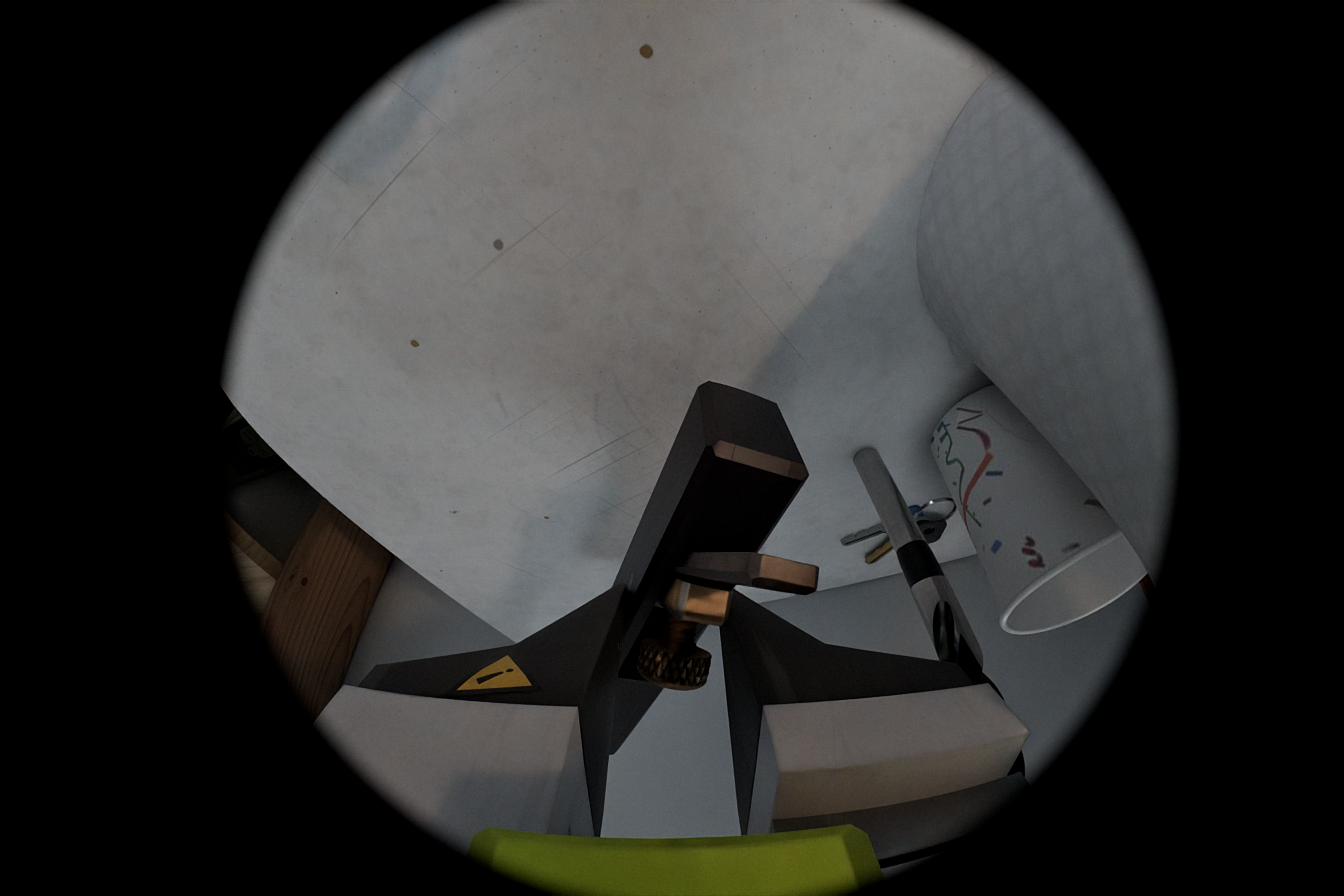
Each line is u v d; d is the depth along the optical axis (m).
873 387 0.175
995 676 0.226
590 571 0.255
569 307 0.142
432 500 0.202
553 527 0.223
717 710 0.257
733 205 0.124
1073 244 0.073
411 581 0.405
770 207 0.125
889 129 0.111
